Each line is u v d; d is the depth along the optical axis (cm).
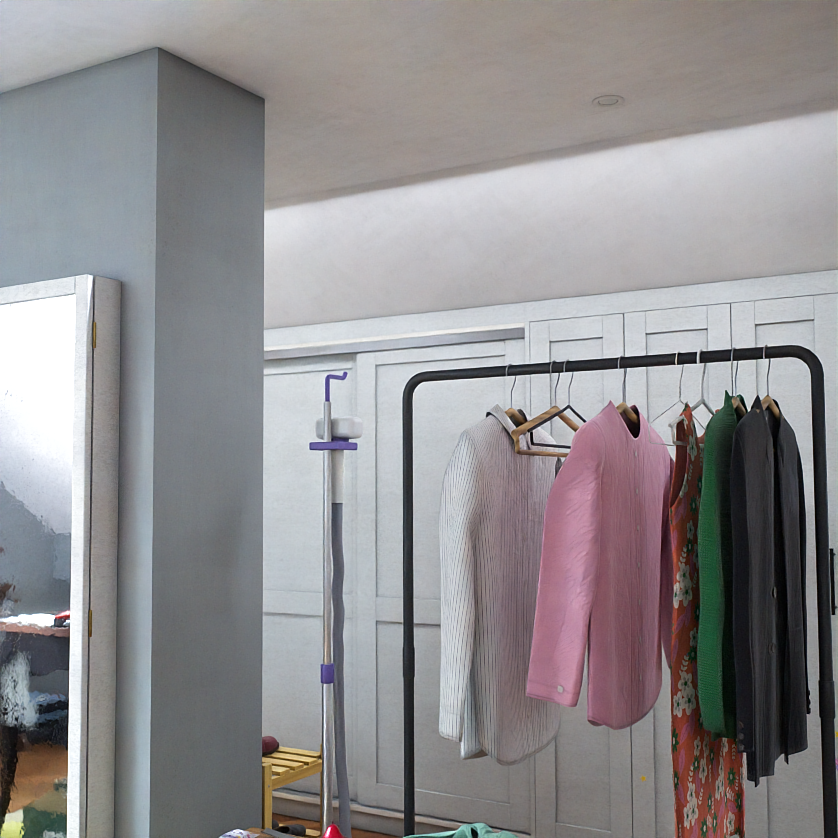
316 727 433.0
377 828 414.3
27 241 276.9
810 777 331.8
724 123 308.5
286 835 229.0
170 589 253.4
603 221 350.0
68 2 233.4
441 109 299.3
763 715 204.6
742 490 194.3
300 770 293.4
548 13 239.9
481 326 398.3
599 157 331.1
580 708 371.3
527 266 376.1
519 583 238.2
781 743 218.8
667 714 355.6
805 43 256.5
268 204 392.9
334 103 294.4
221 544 269.2
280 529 447.6
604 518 211.6
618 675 215.5
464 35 251.1
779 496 224.7
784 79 278.8
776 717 214.8
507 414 241.5
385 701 413.2
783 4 236.0
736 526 194.8
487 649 220.0
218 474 269.2
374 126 312.9
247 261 282.0
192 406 262.1
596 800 366.6
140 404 253.3
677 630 204.7
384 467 419.1
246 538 277.5
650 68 271.2
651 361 227.1
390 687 412.4
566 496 208.2
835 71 273.7
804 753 333.0
